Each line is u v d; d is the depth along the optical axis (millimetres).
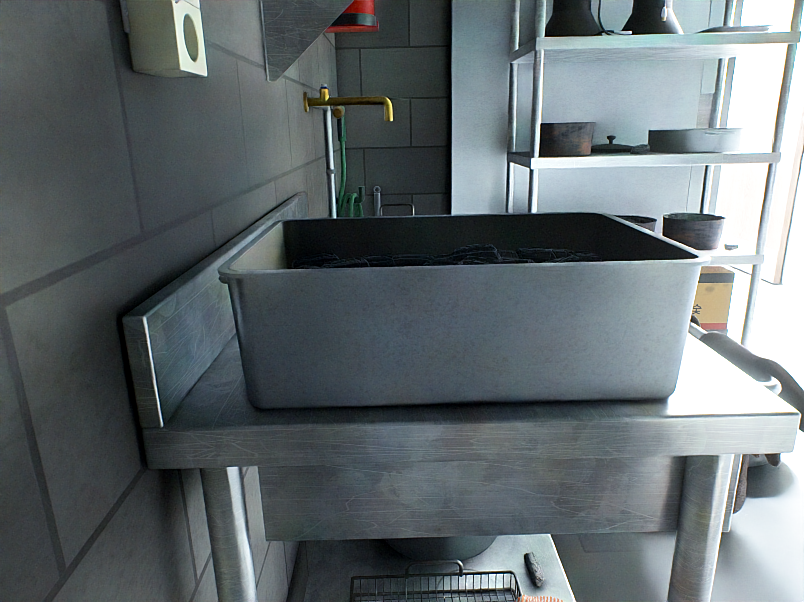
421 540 1146
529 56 1908
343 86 2305
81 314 410
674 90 2263
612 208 2395
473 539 1157
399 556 1177
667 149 1942
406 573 1059
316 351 492
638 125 2300
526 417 491
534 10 2176
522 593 1077
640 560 1419
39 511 357
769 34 1728
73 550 393
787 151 3532
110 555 442
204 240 675
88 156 424
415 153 2383
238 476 539
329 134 1840
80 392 406
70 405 393
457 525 581
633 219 2115
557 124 1838
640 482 569
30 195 356
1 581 322
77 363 403
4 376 329
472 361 497
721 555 1429
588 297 479
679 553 572
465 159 2332
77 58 413
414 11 2229
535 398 510
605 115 2288
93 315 426
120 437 462
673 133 1915
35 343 357
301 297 476
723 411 493
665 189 2375
